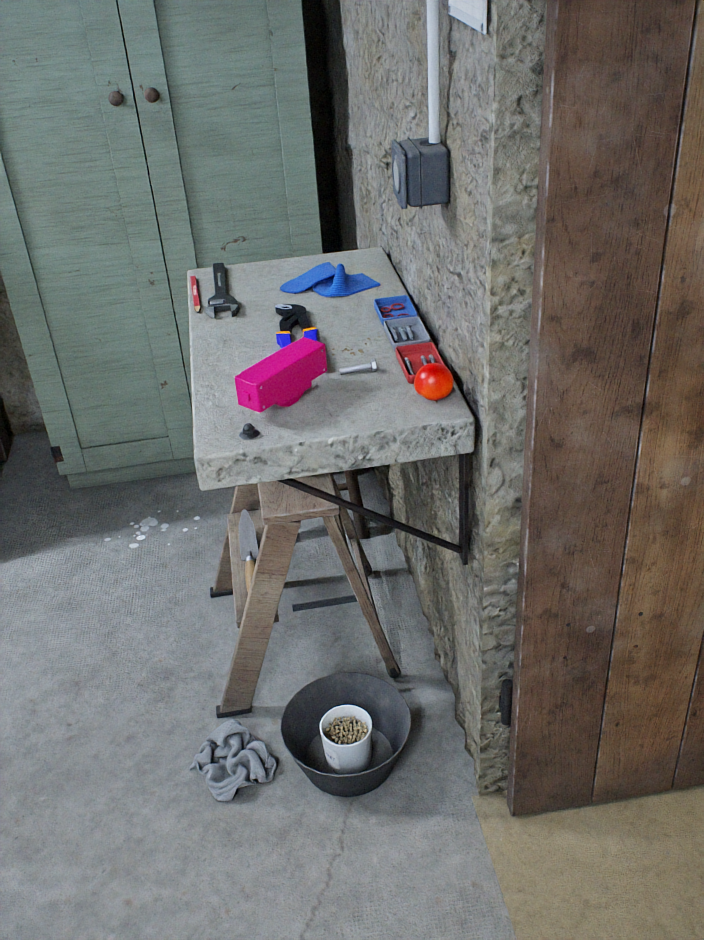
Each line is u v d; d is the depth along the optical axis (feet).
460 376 4.662
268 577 5.689
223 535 7.972
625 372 3.868
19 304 7.472
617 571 4.495
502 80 3.354
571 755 5.236
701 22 3.136
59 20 6.440
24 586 7.573
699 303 3.737
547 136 3.291
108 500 8.512
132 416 8.222
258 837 5.523
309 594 7.279
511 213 3.638
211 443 4.264
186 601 7.300
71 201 7.122
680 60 3.195
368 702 6.100
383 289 5.594
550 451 4.038
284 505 5.498
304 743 5.992
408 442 4.317
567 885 5.150
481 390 4.208
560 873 5.212
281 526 5.491
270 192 7.332
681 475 4.220
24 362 9.153
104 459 8.387
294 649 6.793
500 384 4.065
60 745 6.189
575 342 3.754
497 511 4.457
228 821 5.627
